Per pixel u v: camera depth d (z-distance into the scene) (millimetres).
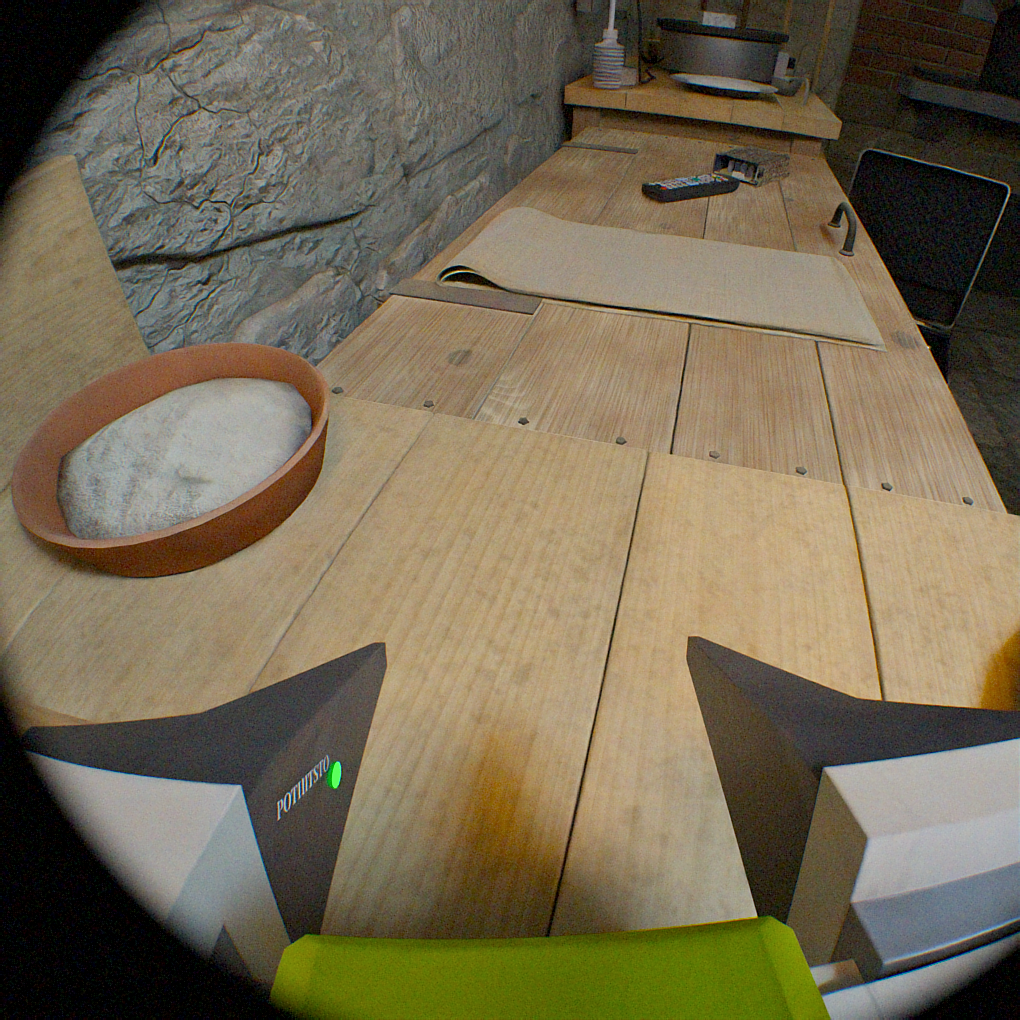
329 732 84
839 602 243
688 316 553
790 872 70
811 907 63
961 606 244
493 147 952
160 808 51
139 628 205
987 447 1807
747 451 404
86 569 222
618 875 160
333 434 303
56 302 263
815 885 63
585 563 249
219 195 400
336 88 504
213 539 218
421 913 148
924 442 428
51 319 263
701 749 192
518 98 1003
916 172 1872
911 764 63
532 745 189
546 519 267
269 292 499
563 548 255
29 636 194
